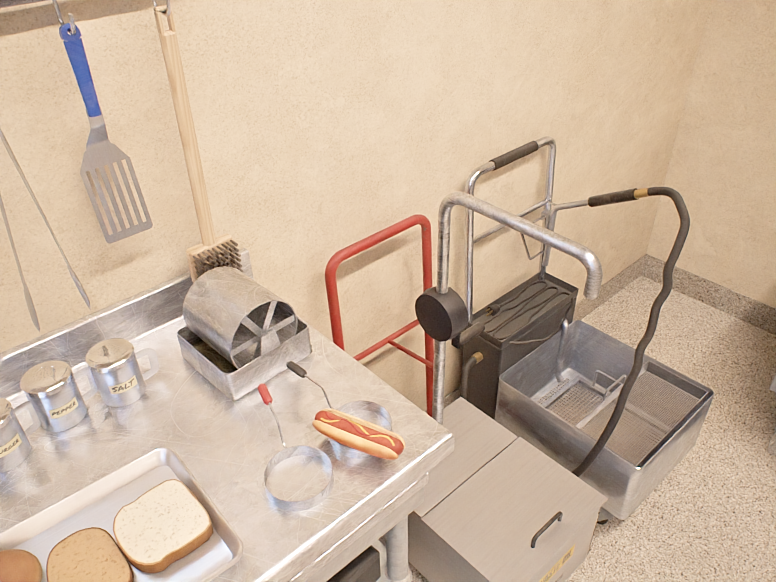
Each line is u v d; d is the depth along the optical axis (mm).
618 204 2438
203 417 1048
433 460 992
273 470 959
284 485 937
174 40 969
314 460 972
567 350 2185
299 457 977
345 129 1372
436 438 1001
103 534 863
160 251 1198
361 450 941
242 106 1182
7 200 981
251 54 1150
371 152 1453
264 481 925
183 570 832
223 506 910
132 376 1055
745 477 2012
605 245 2519
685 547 1826
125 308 1170
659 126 2387
